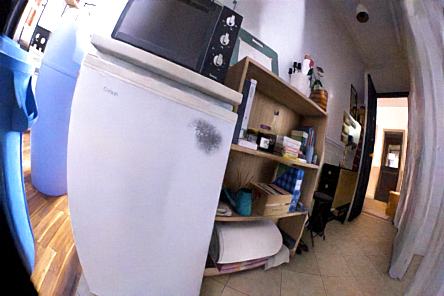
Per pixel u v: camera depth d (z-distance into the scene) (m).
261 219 0.756
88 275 0.143
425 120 0.572
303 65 1.251
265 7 1.152
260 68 0.726
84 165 0.213
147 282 0.271
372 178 3.732
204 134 0.386
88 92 0.221
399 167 2.889
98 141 0.240
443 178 0.450
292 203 0.902
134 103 0.293
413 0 0.732
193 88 0.417
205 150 0.389
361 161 1.851
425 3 0.179
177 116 0.350
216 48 0.485
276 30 1.215
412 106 1.505
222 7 0.485
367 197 3.679
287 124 1.208
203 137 0.385
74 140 0.197
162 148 0.331
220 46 0.492
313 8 1.555
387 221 1.576
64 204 0.346
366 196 3.718
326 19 1.727
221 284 0.574
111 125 0.261
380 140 3.782
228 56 0.509
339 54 1.896
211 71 0.480
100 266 0.188
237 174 0.983
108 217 0.240
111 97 0.259
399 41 1.503
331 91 1.716
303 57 1.405
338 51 1.880
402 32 1.306
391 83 2.050
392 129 3.399
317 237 1.279
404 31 1.207
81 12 0.896
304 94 0.905
